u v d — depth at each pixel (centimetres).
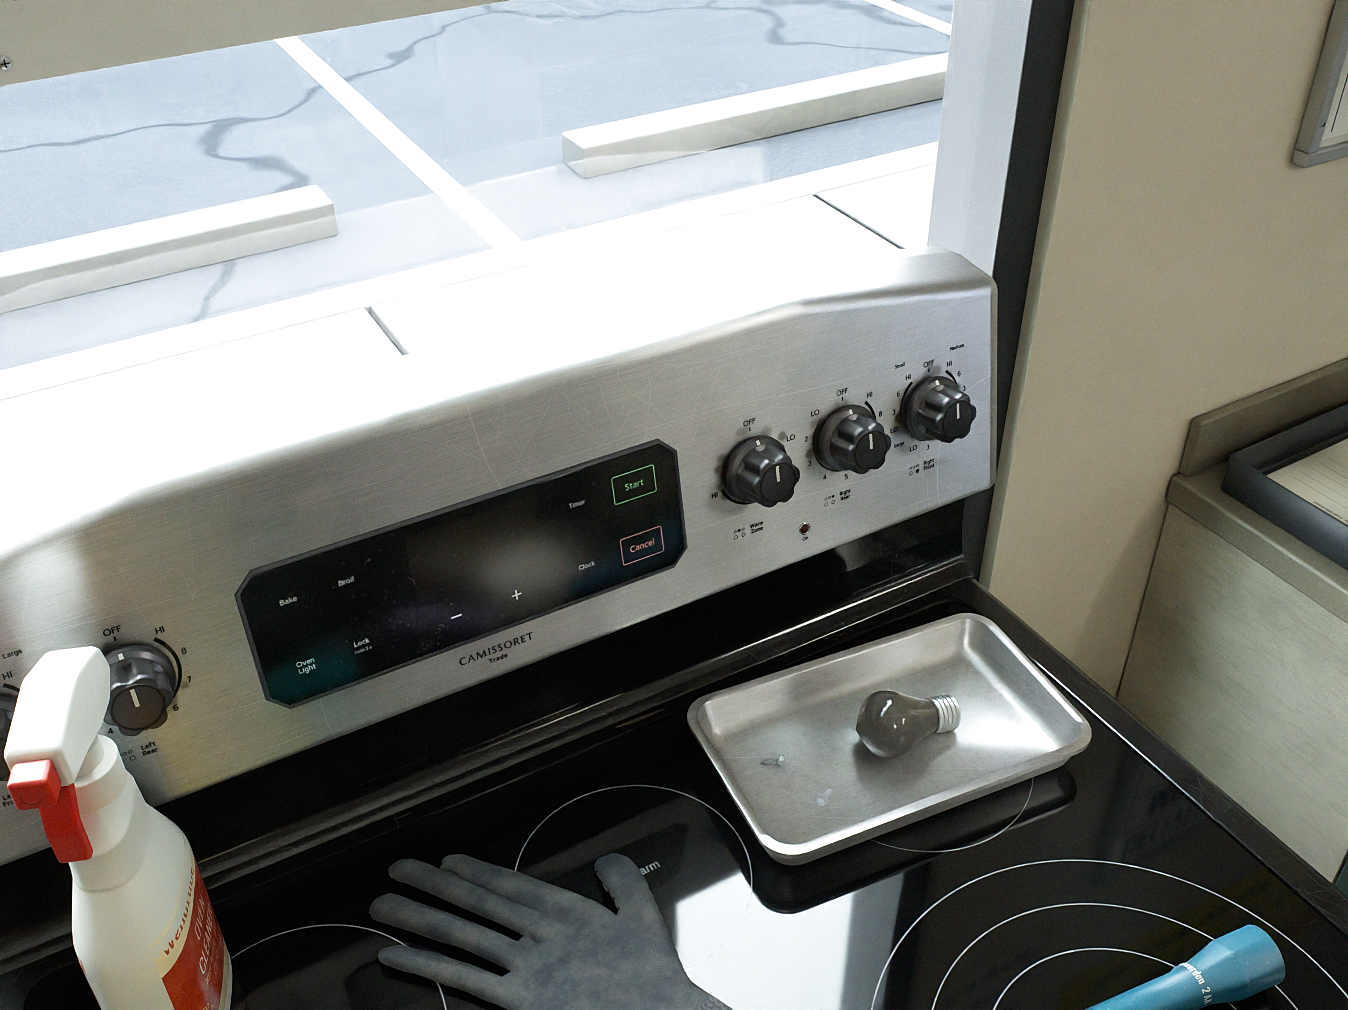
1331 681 130.4
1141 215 115.4
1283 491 130.3
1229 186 119.6
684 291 84.5
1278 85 115.6
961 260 93.4
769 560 90.6
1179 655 148.5
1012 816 85.9
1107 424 129.5
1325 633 129.2
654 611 87.3
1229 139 116.1
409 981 76.4
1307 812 138.4
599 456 80.9
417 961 76.3
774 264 88.4
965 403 90.2
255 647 73.9
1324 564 127.6
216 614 72.3
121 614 69.6
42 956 77.6
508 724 90.0
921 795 86.9
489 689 87.9
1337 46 114.4
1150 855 83.3
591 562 83.2
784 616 99.1
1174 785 87.9
